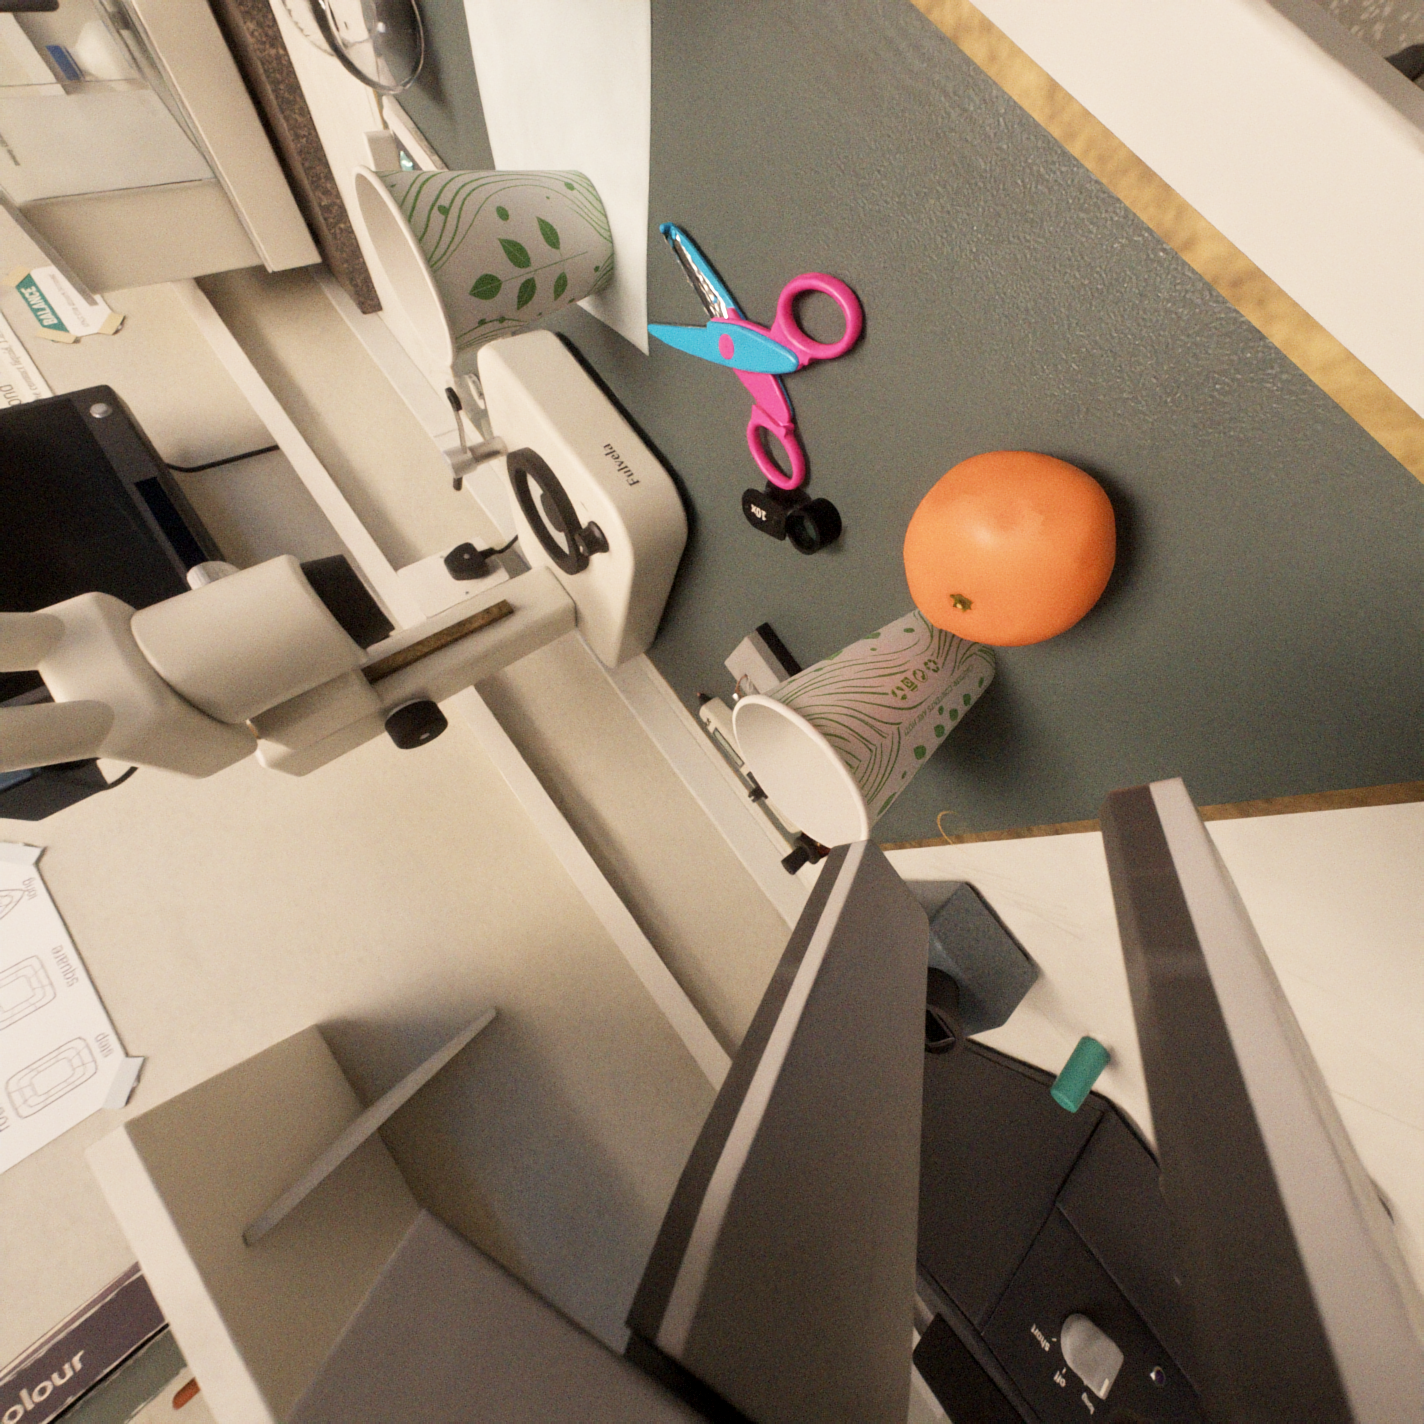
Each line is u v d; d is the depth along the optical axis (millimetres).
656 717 667
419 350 708
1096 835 249
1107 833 59
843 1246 52
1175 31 114
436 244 238
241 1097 375
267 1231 331
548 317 391
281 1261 328
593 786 636
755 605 380
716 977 597
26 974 465
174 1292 279
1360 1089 213
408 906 551
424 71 346
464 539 704
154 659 293
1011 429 183
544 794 599
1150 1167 341
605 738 659
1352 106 103
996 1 132
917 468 219
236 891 521
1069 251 146
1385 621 137
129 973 482
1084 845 258
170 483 557
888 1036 69
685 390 311
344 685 401
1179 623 174
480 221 247
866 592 282
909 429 212
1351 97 103
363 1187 426
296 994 505
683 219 245
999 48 136
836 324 213
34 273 684
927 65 149
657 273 277
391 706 463
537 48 258
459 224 242
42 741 256
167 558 529
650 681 682
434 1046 517
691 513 381
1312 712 159
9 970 463
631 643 520
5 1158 426
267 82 518
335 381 738
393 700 459
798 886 638
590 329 355
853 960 69
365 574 657
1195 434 146
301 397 717
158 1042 472
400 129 389
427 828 579
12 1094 439
